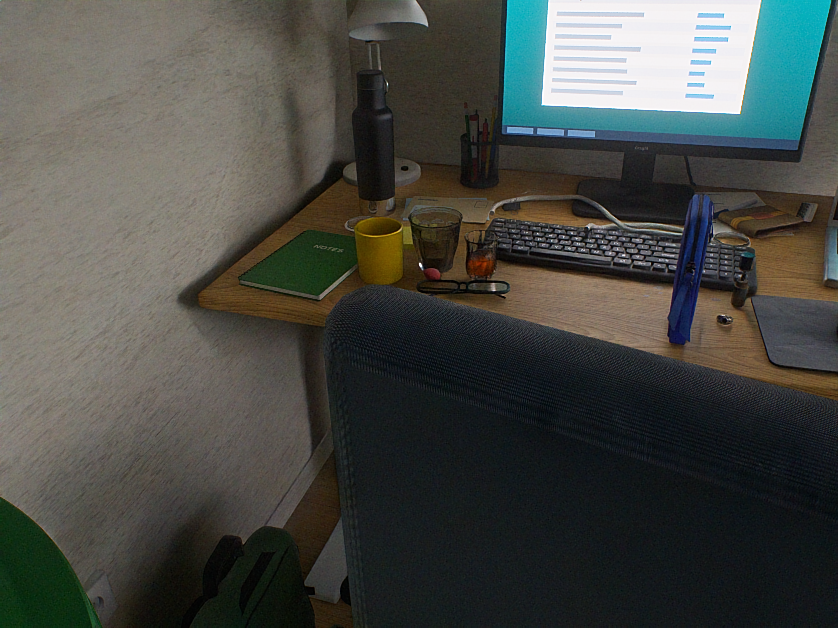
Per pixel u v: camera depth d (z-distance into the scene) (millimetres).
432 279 1104
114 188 973
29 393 882
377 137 1273
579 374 261
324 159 1581
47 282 885
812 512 226
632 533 267
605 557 280
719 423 238
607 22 1231
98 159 938
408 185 1506
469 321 289
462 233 1283
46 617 445
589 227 1198
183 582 1272
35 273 865
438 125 1647
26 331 864
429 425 297
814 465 224
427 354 286
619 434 252
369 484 336
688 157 1511
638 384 253
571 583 296
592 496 269
